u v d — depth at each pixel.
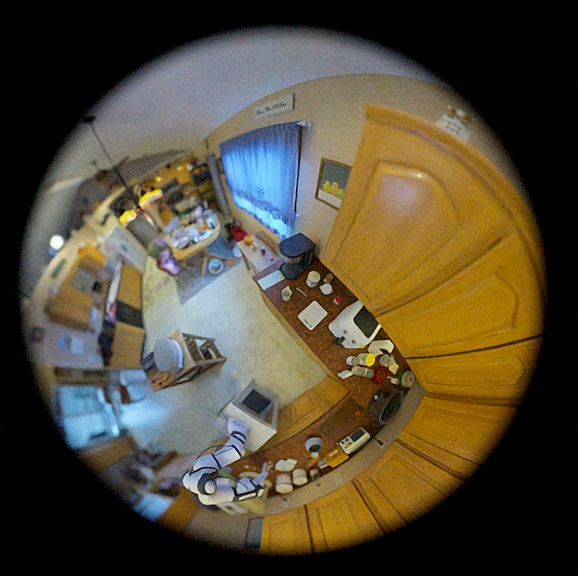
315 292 1.131
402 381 0.620
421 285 0.262
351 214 0.358
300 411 0.932
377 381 0.687
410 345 0.373
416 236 0.201
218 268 2.198
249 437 0.555
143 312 1.837
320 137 0.337
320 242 1.025
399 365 0.771
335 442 0.488
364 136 0.118
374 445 0.309
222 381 1.459
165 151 0.964
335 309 1.060
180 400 1.164
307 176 0.639
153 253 1.712
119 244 1.244
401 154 0.088
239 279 2.232
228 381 1.469
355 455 0.317
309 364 1.624
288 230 1.192
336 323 0.828
